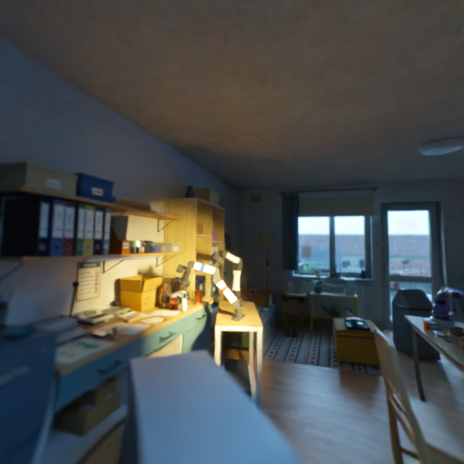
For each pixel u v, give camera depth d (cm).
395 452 186.5
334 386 287.0
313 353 375.1
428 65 180.8
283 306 490.3
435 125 263.8
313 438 210.9
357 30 149.9
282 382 294.4
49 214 156.7
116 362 156.2
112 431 167.6
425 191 474.6
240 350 383.2
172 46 163.1
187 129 282.1
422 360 363.7
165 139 310.2
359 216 497.5
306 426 223.2
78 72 189.5
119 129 251.5
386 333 467.3
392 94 210.3
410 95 212.0
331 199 516.0
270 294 457.4
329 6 135.8
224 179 492.9
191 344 244.0
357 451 204.6
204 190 355.5
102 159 232.2
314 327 498.2
